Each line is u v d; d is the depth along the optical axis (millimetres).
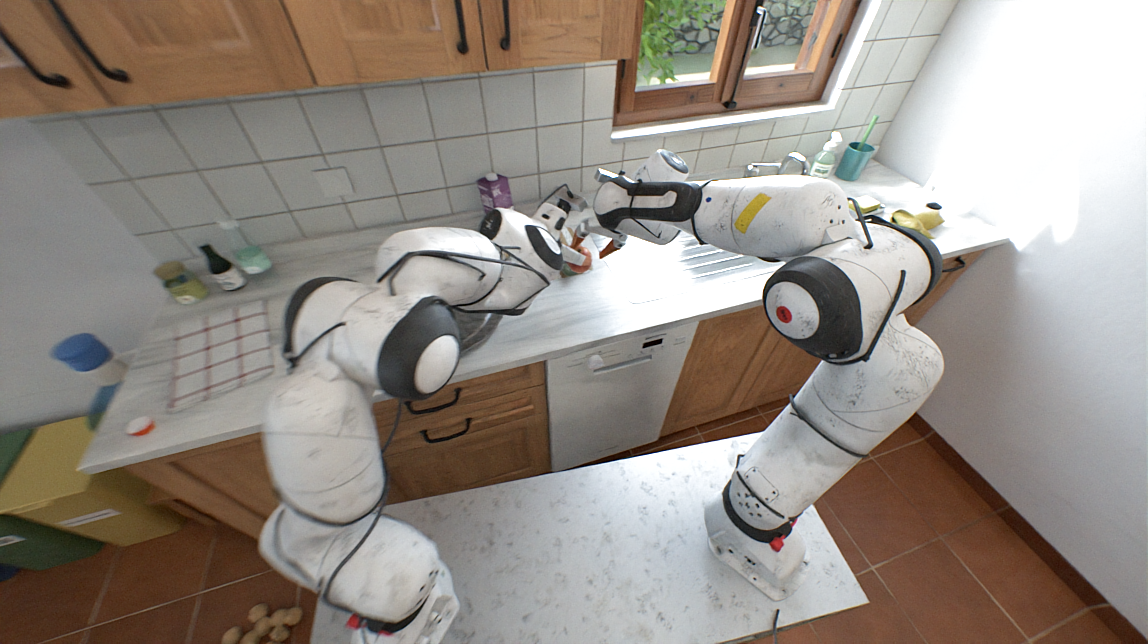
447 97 1102
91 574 1451
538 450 1454
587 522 907
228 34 652
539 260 767
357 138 1104
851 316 419
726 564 849
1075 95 1170
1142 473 1206
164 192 1052
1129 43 1059
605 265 1250
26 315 1155
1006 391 1490
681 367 1303
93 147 945
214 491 1049
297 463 413
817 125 1558
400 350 415
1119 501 1266
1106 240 1175
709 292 1167
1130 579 1280
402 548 533
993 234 1369
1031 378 1411
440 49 748
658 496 946
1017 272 1385
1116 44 1079
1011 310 1423
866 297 423
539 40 787
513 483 966
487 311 752
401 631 693
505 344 1033
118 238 1092
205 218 1125
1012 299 1414
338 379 439
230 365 976
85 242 1075
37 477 1237
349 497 460
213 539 1532
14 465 1278
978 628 1350
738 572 834
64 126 904
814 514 919
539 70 1126
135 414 892
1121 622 1314
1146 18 1025
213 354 999
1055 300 1308
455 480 1420
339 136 1087
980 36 1340
